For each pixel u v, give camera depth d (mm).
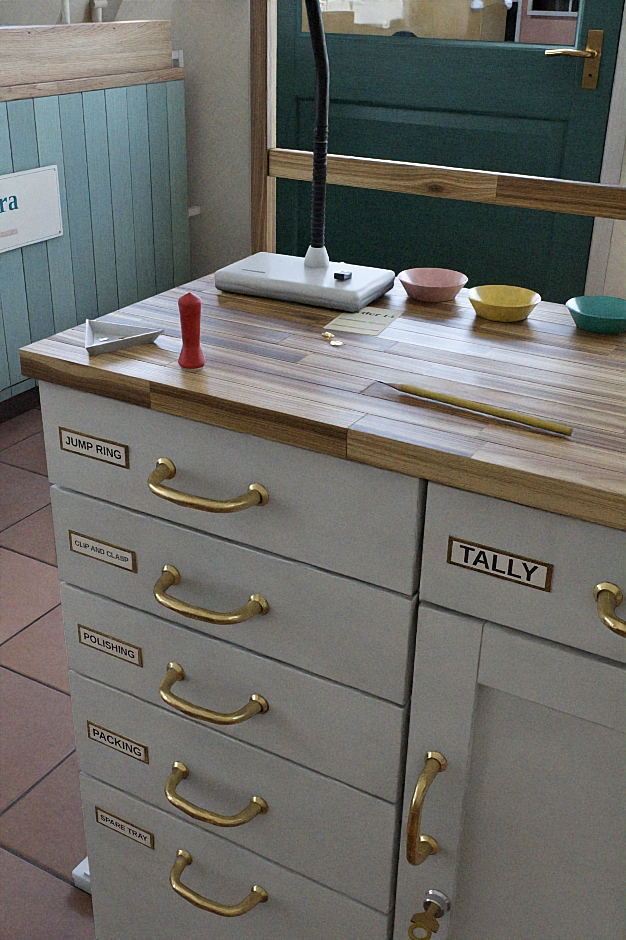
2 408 3001
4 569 2287
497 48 2920
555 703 792
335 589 861
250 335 973
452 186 1064
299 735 949
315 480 828
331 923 1028
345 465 807
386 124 3174
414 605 834
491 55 2935
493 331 997
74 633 1061
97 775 1136
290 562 876
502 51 2916
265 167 1162
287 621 902
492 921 925
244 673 955
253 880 1066
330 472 817
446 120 3079
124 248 3283
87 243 3128
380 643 858
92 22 3190
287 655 918
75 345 939
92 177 3078
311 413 805
